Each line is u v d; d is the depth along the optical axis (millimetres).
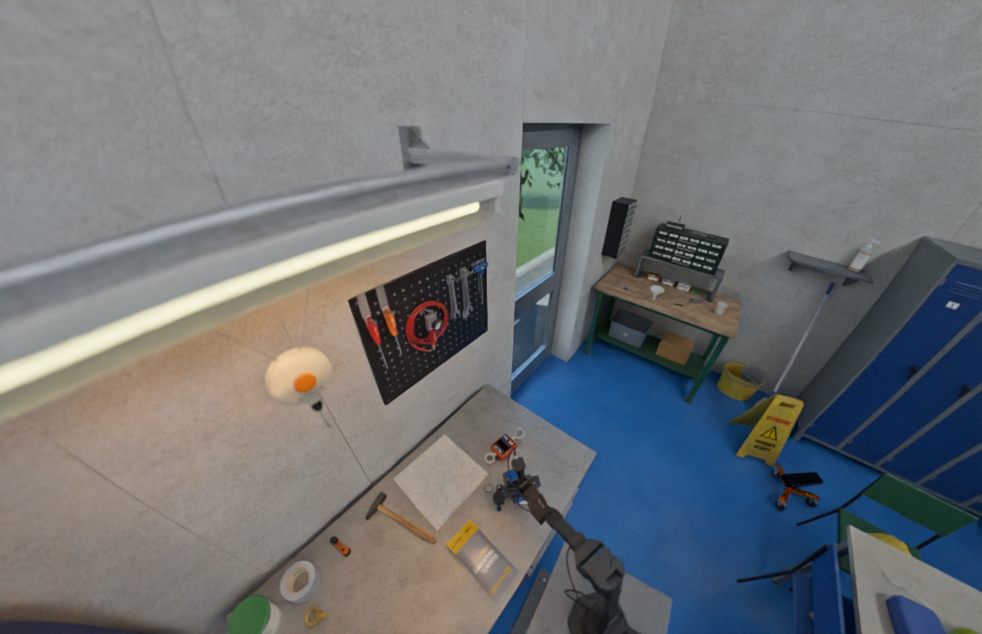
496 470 1344
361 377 1056
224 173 557
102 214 432
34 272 205
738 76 1968
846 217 1925
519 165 1321
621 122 2035
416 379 1288
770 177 2123
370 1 631
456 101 935
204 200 547
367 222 438
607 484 2137
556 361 3224
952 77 1332
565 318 2945
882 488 1355
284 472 929
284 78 572
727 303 2576
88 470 513
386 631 869
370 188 441
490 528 1144
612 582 709
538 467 1358
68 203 393
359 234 435
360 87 699
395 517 1149
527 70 1128
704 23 1938
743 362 2867
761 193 2205
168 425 621
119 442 548
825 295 2173
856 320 2128
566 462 1378
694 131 2305
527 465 1366
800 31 1649
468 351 1564
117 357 510
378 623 885
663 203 2711
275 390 530
